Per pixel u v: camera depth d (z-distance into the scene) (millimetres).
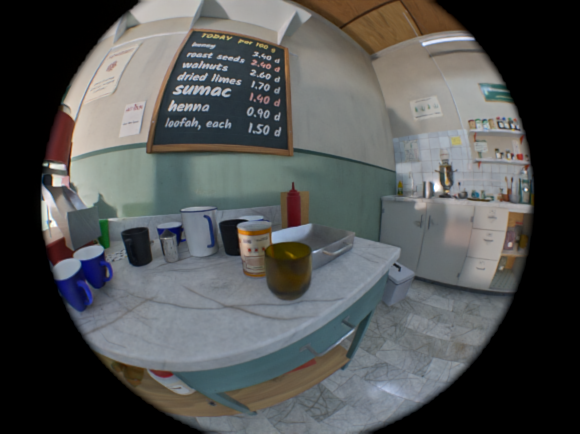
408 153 1505
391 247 365
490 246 337
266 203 725
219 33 456
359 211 1176
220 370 96
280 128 730
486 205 418
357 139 1140
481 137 525
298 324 155
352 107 1114
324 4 660
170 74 388
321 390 294
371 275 251
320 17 901
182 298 179
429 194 973
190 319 138
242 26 526
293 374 350
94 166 246
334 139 974
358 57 1313
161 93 387
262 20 530
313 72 861
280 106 722
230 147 595
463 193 739
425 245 985
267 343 124
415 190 1479
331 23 986
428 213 976
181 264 297
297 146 808
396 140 1627
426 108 1121
